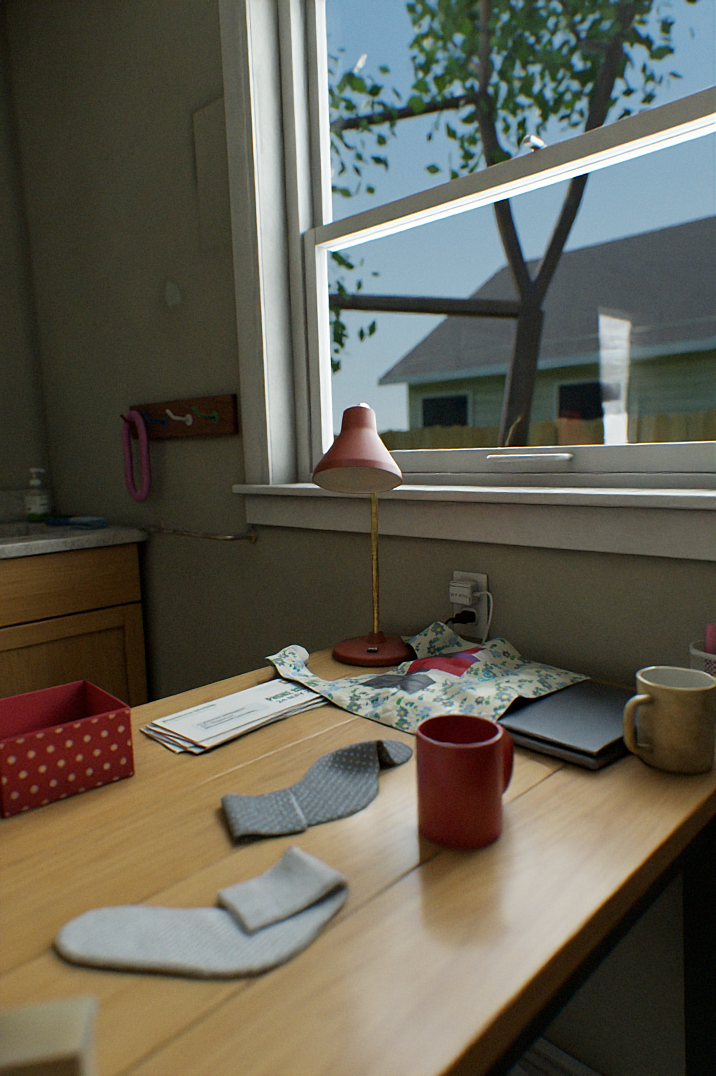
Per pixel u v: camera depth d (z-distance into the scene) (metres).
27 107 2.186
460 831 0.651
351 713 0.995
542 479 1.223
